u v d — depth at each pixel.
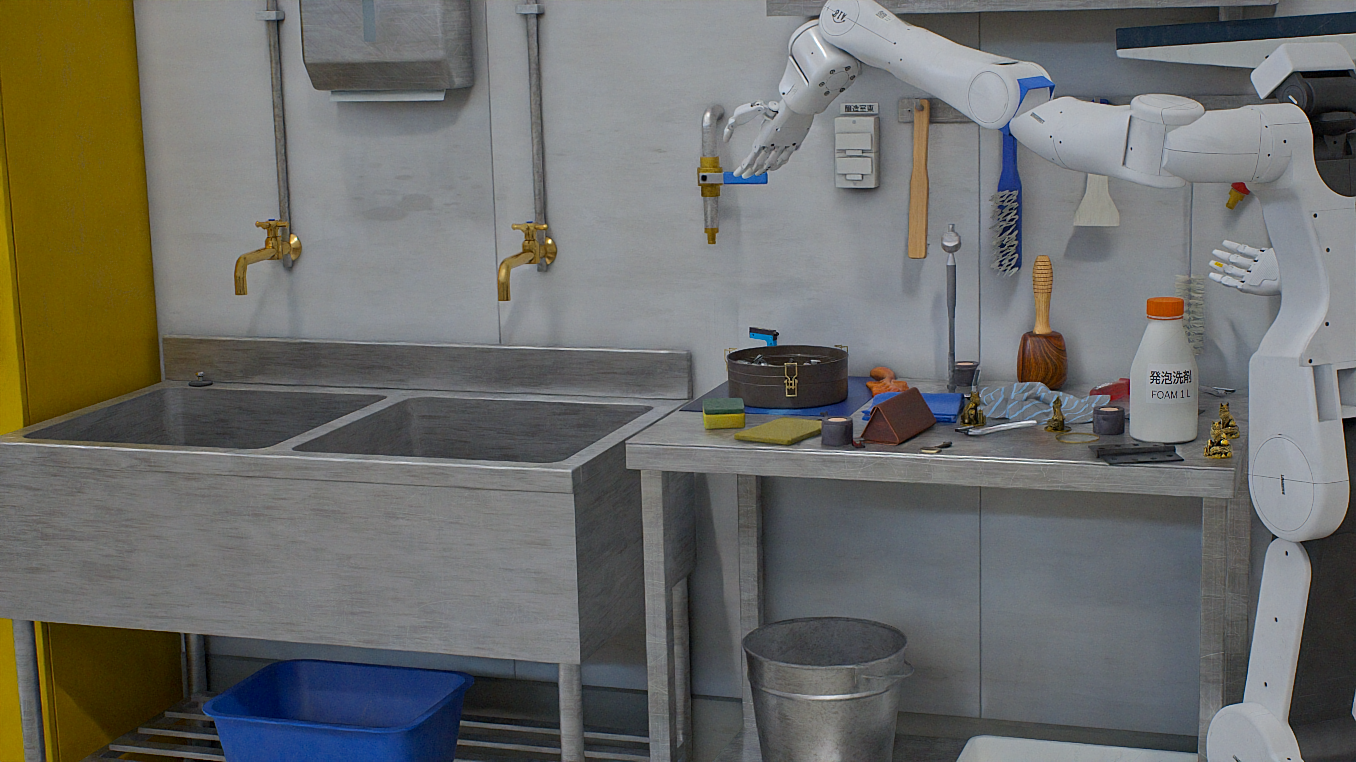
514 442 4.044
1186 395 3.236
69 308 4.051
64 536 3.767
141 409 4.185
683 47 3.876
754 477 3.911
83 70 4.068
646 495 3.424
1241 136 2.705
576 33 3.936
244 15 4.148
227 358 4.276
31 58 3.913
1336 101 2.786
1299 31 3.356
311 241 4.194
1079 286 3.726
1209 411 3.486
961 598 3.902
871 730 3.570
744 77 3.849
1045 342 3.664
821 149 3.829
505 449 4.052
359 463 3.544
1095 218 3.616
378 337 4.186
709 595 4.062
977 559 3.878
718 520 4.027
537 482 3.445
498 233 4.062
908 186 3.790
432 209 4.097
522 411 4.028
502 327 4.096
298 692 4.091
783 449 3.299
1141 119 2.720
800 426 3.412
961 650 3.921
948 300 3.631
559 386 4.054
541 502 3.454
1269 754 2.893
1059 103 2.846
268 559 3.640
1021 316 3.769
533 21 3.941
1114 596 3.809
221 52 4.179
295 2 4.108
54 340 4.010
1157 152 2.719
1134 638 3.812
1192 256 3.654
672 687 3.495
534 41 3.948
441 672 4.001
